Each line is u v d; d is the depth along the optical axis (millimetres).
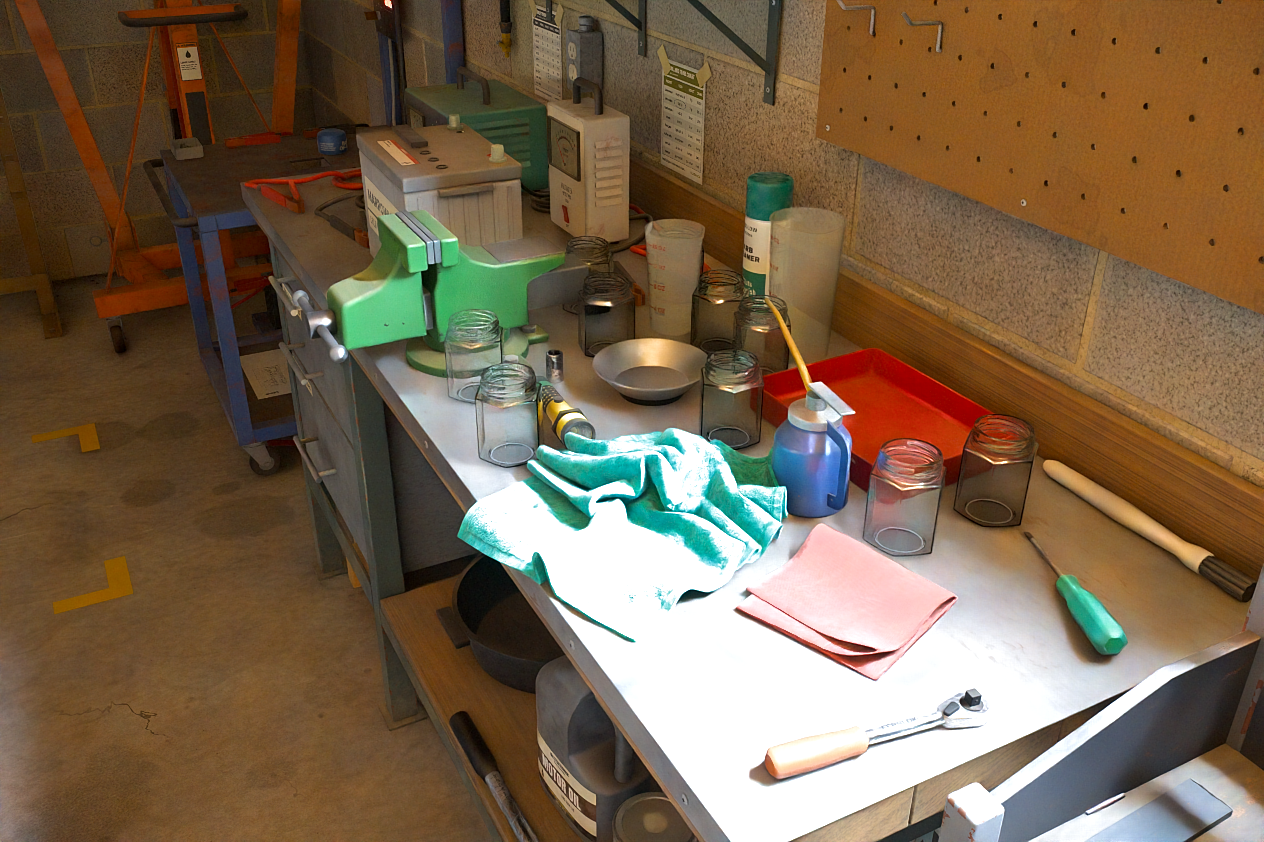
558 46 2256
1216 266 1043
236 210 2630
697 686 963
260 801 2012
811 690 960
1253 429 1078
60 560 2639
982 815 779
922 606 1032
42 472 2981
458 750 1725
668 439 1187
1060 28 1141
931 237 1418
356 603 2507
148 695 2246
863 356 1465
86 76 3914
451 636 1802
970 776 907
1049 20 1150
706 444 1181
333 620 2455
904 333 1471
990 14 1218
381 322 1423
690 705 943
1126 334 1185
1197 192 1044
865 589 1060
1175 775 906
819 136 1529
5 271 4055
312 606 2497
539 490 1226
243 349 3338
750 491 1180
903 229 1461
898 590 1047
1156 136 1070
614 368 1454
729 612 1051
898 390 1442
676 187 1920
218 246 2646
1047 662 994
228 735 2152
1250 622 891
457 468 1273
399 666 2124
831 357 1534
